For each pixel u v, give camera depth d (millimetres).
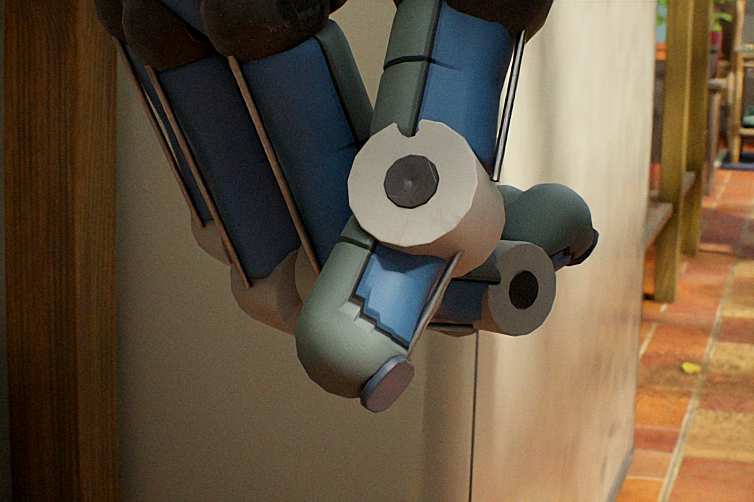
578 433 1218
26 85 723
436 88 311
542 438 1034
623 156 1380
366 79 752
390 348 304
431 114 309
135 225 805
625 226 1436
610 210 1311
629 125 1411
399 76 313
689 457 1808
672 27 2700
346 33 751
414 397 770
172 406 814
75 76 714
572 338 1139
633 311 1571
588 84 1126
